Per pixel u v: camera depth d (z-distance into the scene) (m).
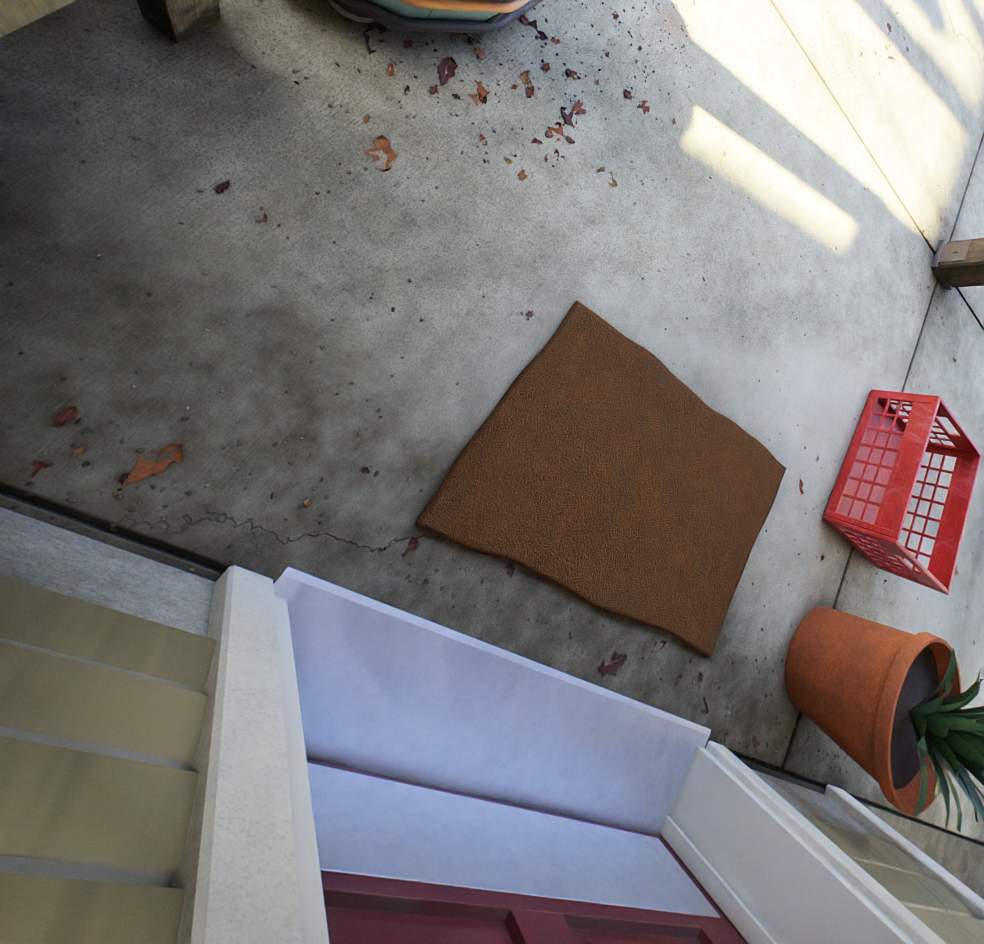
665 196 1.255
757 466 1.359
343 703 0.777
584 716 1.011
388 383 0.853
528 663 0.953
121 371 0.667
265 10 0.794
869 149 1.873
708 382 1.289
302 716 0.747
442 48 0.955
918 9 2.229
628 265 1.170
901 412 1.850
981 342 2.333
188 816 0.356
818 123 1.685
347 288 0.829
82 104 0.666
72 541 0.611
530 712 0.947
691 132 1.328
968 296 2.290
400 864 0.653
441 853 0.707
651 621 1.113
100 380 0.655
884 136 1.948
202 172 0.732
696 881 0.994
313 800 0.674
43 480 0.619
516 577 0.954
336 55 0.848
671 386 1.204
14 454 0.607
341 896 0.578
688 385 1.248
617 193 1.169
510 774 0.916
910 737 1.240
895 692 1.137
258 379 0.750
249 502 0.733
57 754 0.345
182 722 0.430
